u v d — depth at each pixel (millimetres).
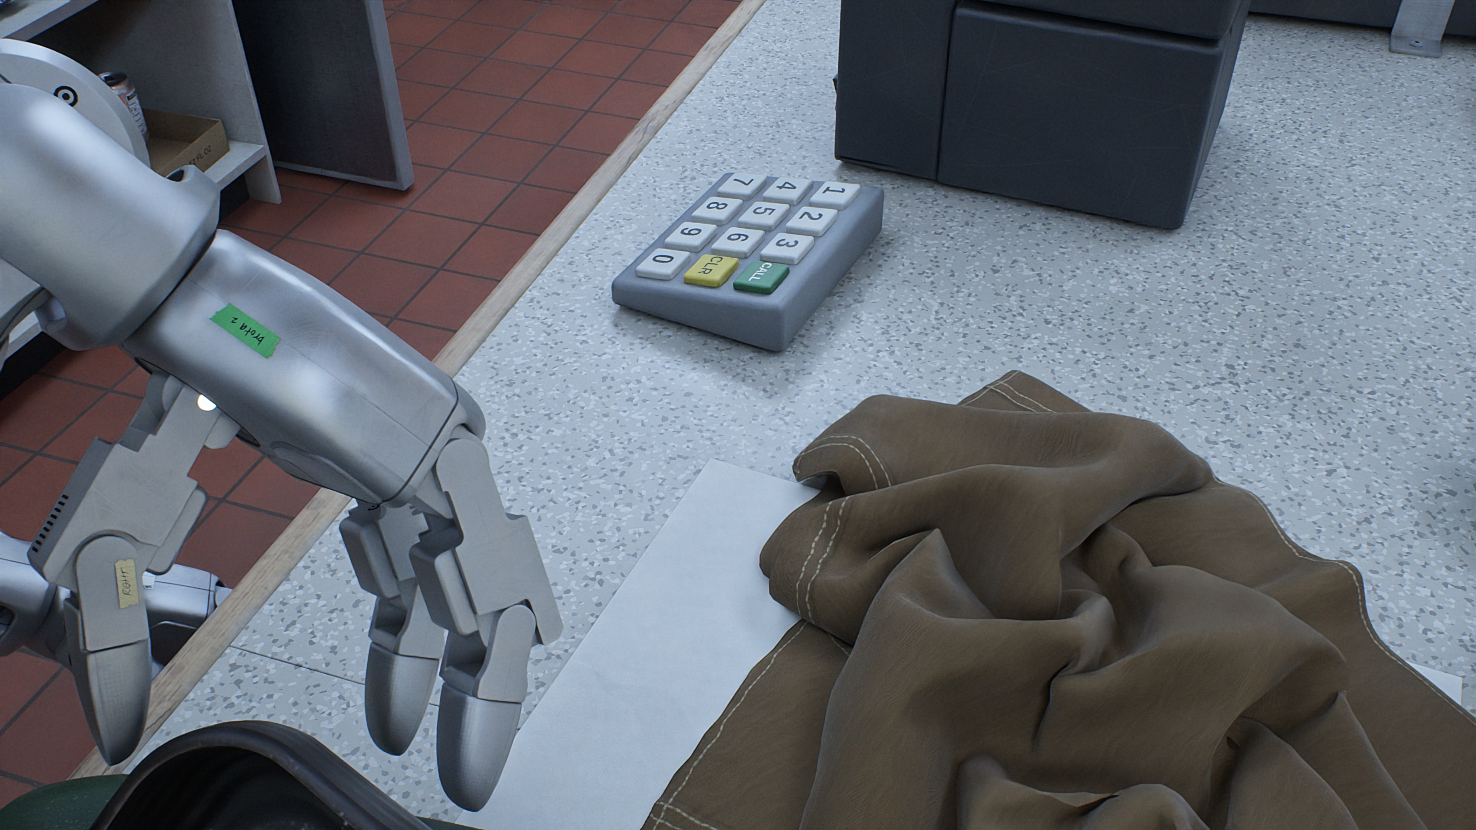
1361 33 922
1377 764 447
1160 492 560
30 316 2035
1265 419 615
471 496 358
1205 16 656
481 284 2308
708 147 809
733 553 551
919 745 444
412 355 351
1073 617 456
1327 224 740
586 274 707
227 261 336
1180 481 556
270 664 509
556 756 476
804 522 530
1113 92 695
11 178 305
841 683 464
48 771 1562
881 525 518
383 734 415
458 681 373
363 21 2316
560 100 2822
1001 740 468
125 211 318
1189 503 548
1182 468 546
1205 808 450
